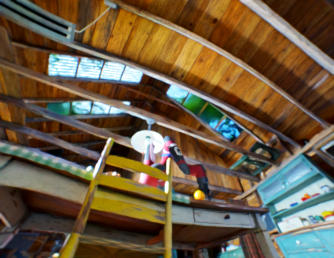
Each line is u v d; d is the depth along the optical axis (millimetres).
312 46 1497
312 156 2481
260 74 1721
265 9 1294
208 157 4139
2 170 556
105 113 4685
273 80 1919
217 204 881
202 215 842
